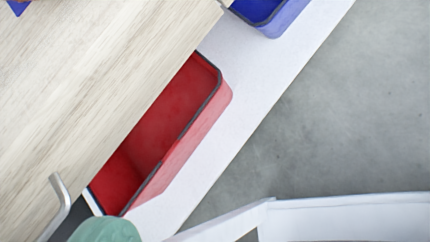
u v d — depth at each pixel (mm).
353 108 934
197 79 927
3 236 308
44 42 240
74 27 232
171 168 770
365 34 995
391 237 682
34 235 343
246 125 823
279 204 801
